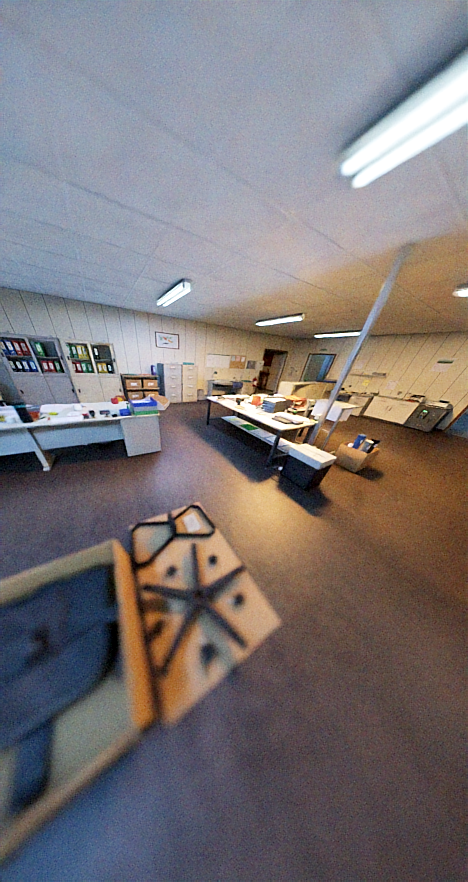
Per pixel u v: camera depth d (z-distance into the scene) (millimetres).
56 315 3538
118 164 907
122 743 490
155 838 503
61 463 2092
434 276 1730
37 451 1827
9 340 3202
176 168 906
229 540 1346
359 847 509
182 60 573
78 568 991
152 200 1106
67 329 3715
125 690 717
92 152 861
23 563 1112
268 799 558
